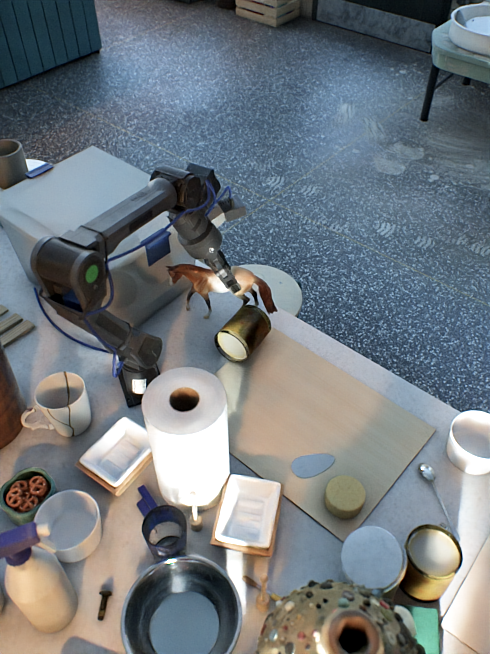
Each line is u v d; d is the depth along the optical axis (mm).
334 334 2347
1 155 1482
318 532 979
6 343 1259
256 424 1120
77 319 876
